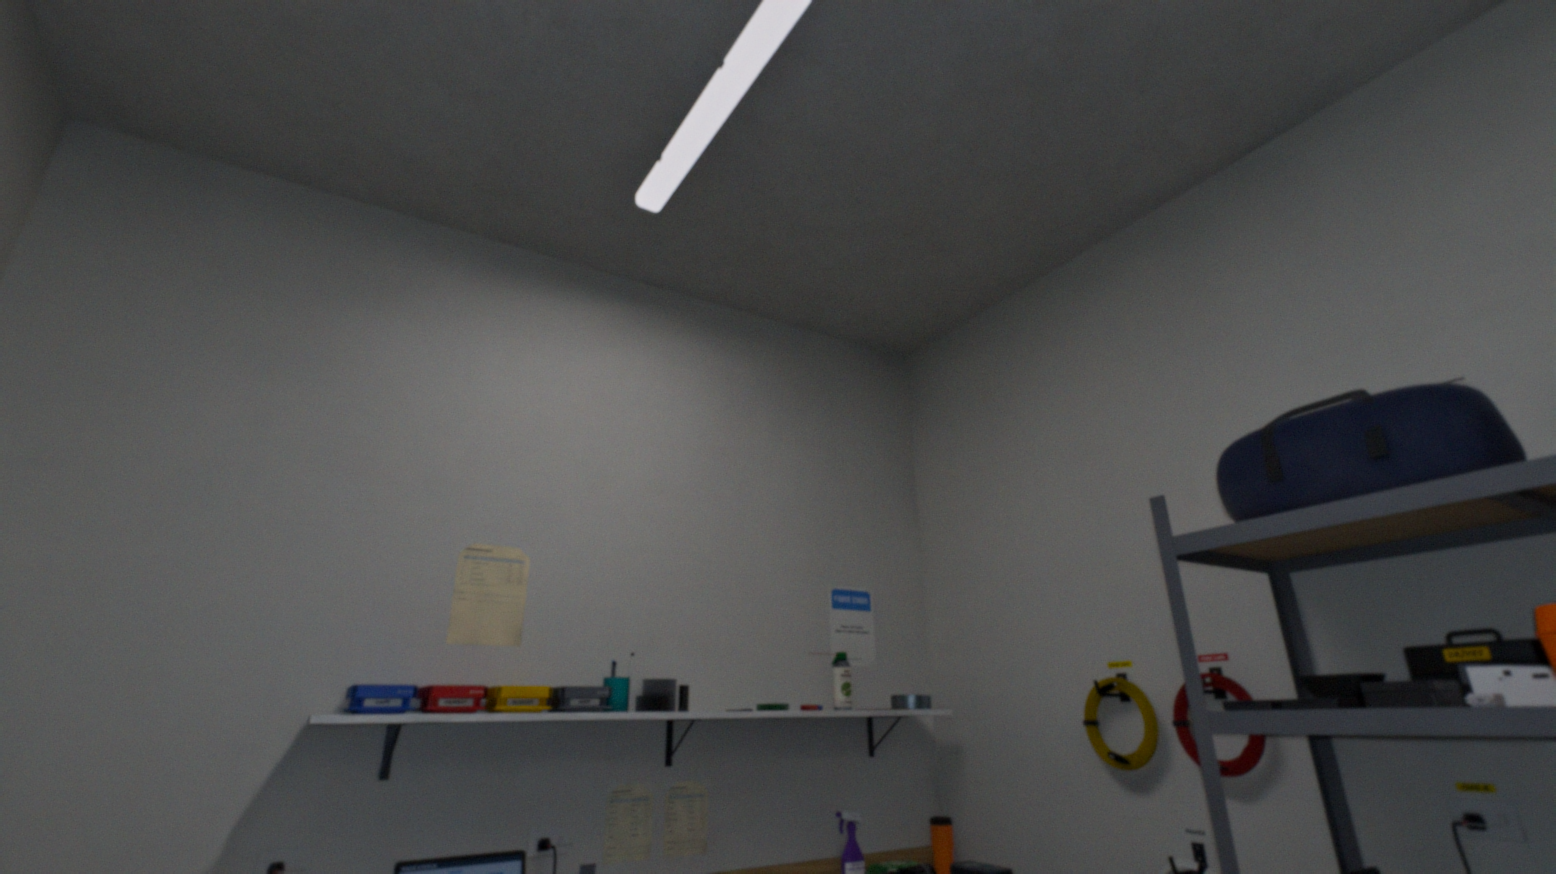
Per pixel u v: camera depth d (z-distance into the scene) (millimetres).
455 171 2323
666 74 1985
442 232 2566
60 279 1975
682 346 2933
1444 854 1635
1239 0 1802
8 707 1684
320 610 2046
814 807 2619
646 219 2559
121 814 1724
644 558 2579
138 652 1826
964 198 2478
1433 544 1734
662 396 2816
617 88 2027
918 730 2948
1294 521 1538
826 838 2606
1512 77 1777
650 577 2568
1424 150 1904
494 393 2485
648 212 2412
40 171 2000
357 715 1815
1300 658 1925
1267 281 2182
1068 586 2574
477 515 2337
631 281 2904
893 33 1876
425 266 2498
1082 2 1801
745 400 3010
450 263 2546
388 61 1934
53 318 1942
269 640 1967
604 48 1906
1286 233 2160
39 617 1755
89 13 1792
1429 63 1929
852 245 2716
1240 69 1996
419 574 2200
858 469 3207
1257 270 2212
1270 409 2111
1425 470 1466
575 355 2682
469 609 2240
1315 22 1863
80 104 2053
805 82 2017
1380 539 1777
